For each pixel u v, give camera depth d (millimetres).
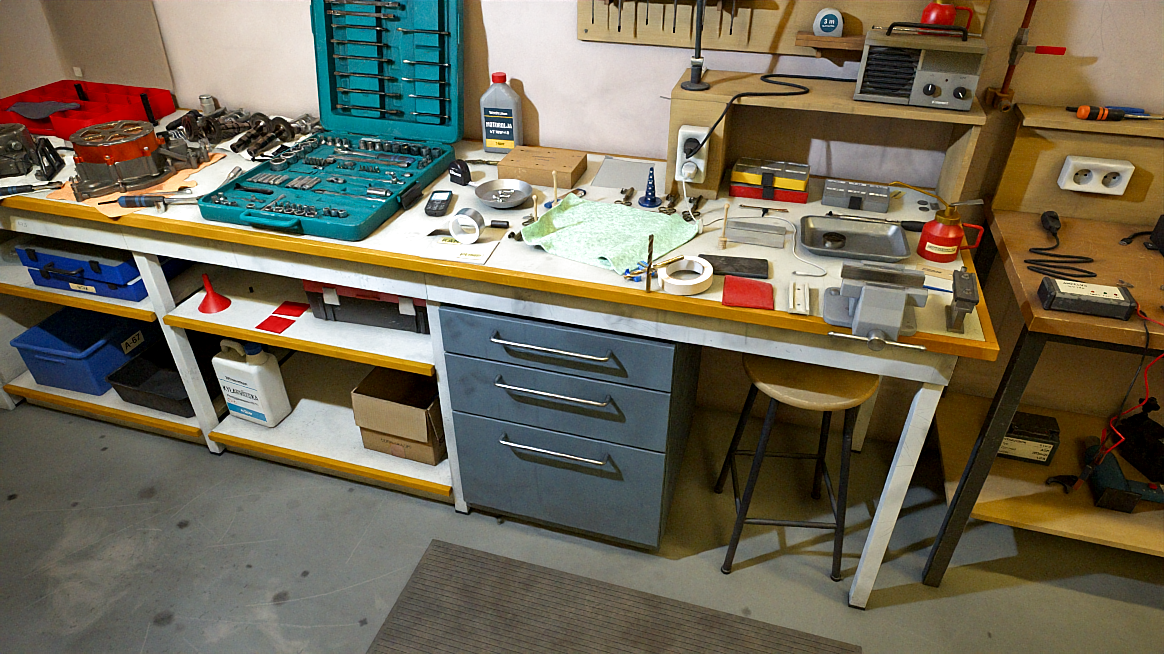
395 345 1938
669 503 2078
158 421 2352
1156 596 1937
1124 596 1937
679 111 1784
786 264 1599
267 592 1946
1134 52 1662
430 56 2031
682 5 1868
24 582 1972
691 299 1478
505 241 1690
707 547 2070
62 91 2465
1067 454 2014
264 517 2161
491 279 1582
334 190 1860
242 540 2090
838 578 1970
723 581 1976
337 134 2173
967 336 1369
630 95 2051
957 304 1342
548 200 1881
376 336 1973
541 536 2103
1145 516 1830
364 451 2237
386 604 1916
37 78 2644
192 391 2229
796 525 1900
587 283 1531
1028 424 1960
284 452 2233
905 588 1957
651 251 1444
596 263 1594
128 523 2142
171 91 2503
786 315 1429
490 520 2152
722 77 1862
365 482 2275
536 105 2148
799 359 1520
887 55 1628
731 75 1878
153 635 1842
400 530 2121
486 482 2028
